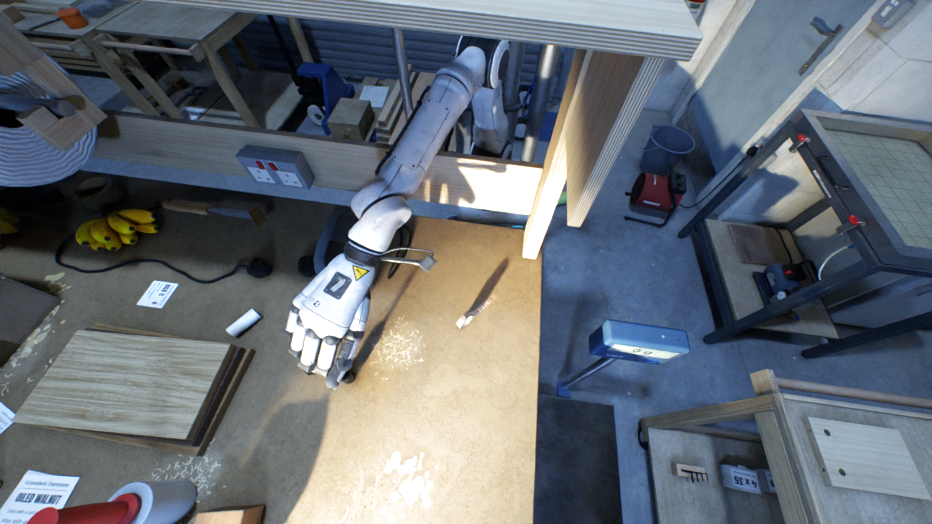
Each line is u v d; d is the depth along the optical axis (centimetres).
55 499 55.6
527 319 77.9
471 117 108.3
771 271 158.6
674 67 252.8
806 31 156.9
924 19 109.9
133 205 91.4
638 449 142.5
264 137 72.3
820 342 173.2
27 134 57.0
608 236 206.0
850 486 67.2
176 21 167.6
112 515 44.7
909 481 68.0
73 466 58.4
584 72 44.4
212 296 77.6
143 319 73.8
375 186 51.2
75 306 74.7
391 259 55.5
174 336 70.1
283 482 58.8
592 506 124.4
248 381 67.7
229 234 87.4
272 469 59.7
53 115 51.3
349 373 66.5
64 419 57.3
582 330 171.3
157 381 61.4
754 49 190.6
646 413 150.6
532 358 73.0
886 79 122.1
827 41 144.8
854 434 72.7
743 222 198.3
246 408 65.0
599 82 36.6
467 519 57.1
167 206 85.0
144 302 76.0
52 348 69.4
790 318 156.2
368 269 53.9
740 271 169.8
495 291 81.6
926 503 67.5
